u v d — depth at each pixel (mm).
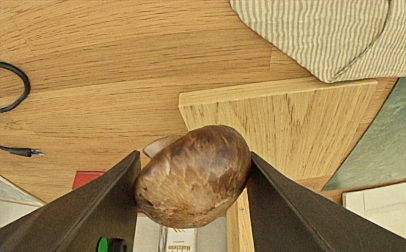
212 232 567
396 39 154
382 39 155
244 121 233
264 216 74
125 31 174
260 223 77
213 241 552
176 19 167
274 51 189
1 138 300
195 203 70
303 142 264
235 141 79
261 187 78
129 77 211
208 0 155
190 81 216
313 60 183
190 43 184
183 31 175
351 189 452
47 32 168
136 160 90
